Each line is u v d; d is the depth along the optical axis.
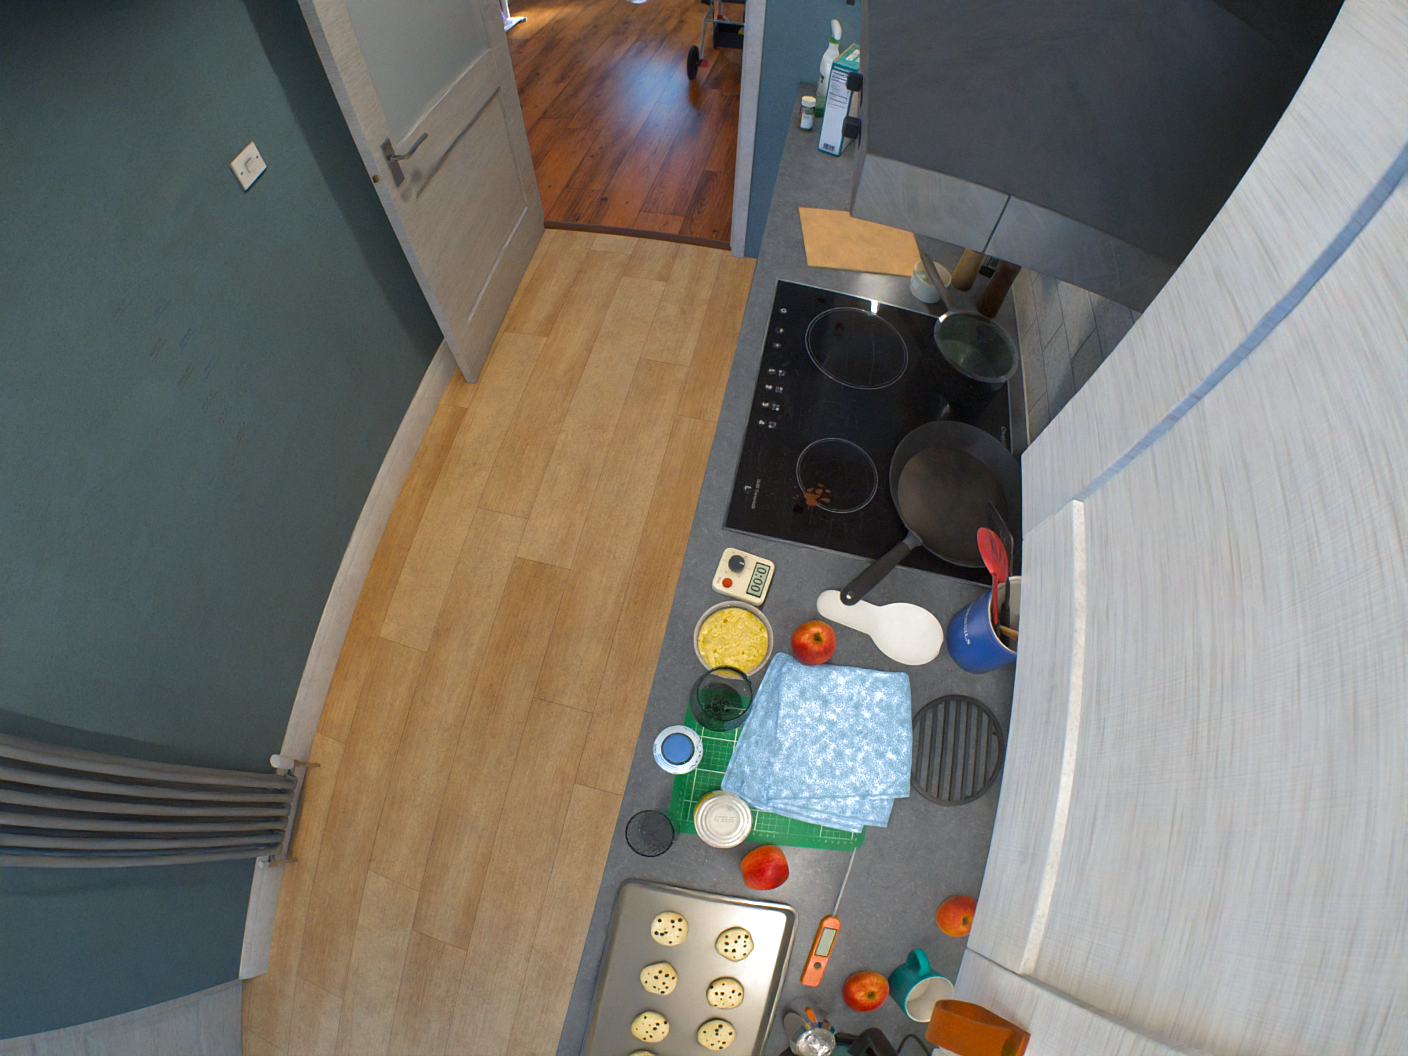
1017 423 1.089
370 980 1.439
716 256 2.459
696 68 3.090
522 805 1.680
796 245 1.264
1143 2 0.232
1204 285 0.208
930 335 1.160
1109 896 0.207
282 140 1.038
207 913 1.184
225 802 1.257
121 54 0.507
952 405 1.096
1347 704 0.108
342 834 1.625
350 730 1.755
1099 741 0.265
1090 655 0.298
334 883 1.561
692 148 2.789
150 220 0.776
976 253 1.113
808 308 1.183
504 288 2.273
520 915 1.551
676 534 1.991
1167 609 0.234
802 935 0.772
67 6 0.327
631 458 2.095
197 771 1.146
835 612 0.953
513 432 2.144
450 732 1.760
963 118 0.315
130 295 0.797
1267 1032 0.079
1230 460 0.199
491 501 2.045
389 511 2.026
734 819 0.752
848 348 1.144
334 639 1.809
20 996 0.443
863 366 1.128
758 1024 0.716
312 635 1.709
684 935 0.765
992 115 0.308
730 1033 0.699
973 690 0.904
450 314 1.891
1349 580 0.118
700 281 2.401
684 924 0.771
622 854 0.826
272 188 1.078
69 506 0.765
